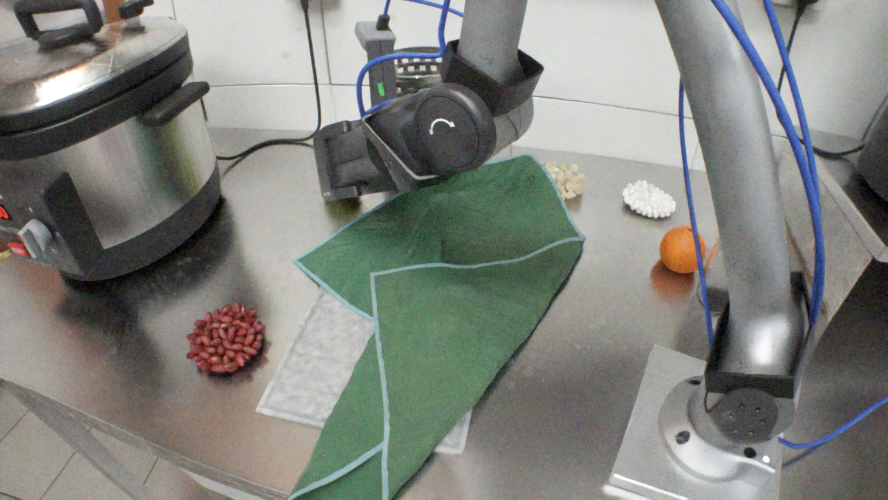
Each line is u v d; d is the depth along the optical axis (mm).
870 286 510
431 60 671
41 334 475
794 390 241
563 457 380
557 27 646
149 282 547
